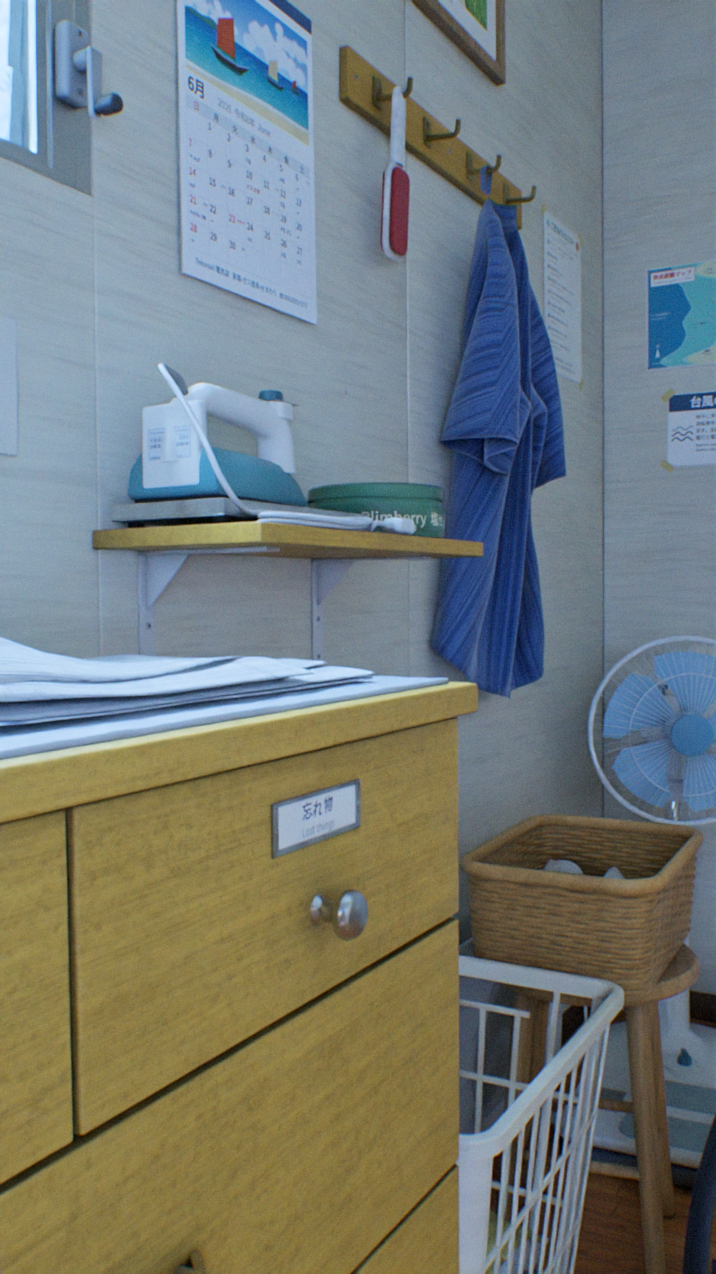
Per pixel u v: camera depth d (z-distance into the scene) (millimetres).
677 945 1470
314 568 1363
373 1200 695
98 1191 478
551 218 2078
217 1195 553
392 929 712
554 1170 1102
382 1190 705
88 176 1026
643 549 2330
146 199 1092
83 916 469
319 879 634
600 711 2378
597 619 2352
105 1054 482
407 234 1467
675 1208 1592
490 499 1622
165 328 1120
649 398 2312
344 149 1422
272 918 593
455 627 1607
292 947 610
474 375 1569
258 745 561
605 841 1649
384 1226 708
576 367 2211
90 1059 473
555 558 2123
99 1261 479
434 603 1667
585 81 2249
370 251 1484
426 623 1644
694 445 2265
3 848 430
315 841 627
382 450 1519
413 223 1593
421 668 1632
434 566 1665
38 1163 455
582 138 2236
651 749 1971
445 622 1613
